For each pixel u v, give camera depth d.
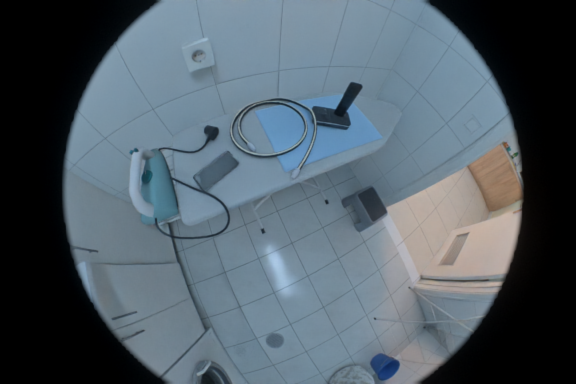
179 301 0.730
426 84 0.568
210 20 0.252
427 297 0.963
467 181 1.809
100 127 0.283
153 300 0.530
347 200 1.306
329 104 0.615
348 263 1.189
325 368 0.804
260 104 0.560
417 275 1.176
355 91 0.411
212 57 0.332
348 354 0.865
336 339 0.926
